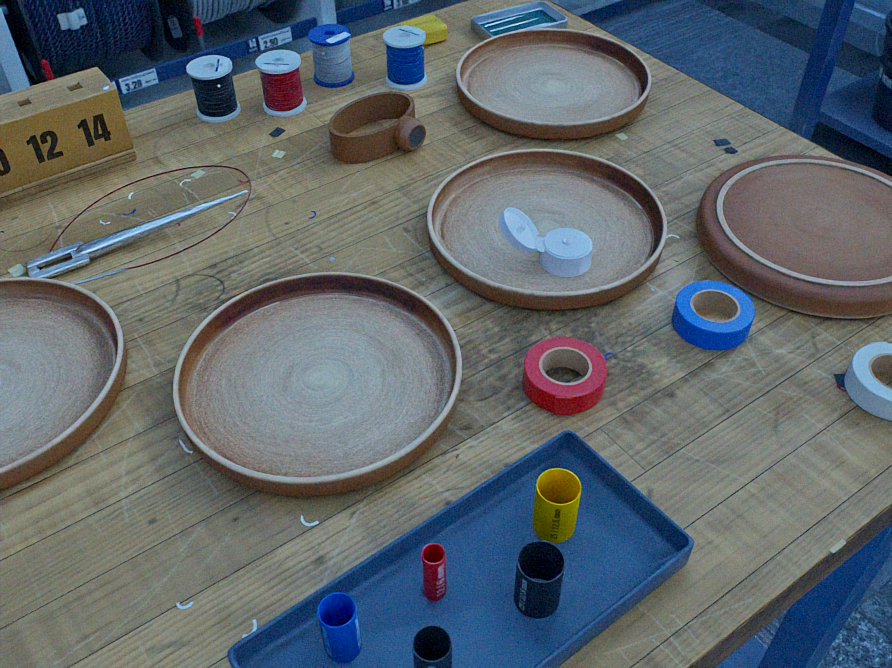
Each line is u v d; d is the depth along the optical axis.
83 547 0.539
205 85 0.862
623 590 0.512
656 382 0.631
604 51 0.965
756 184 0.766
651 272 0.708
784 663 1.100
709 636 0.495
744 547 0.535
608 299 0.683
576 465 0.576
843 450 0.587
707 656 0.491
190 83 2.539
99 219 0.774
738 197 0.753
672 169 0.820
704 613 0.505
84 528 0.549
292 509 0.557
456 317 0.681
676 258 0.729
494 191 0.787
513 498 0.558
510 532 0.540
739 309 0.657
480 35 1.007
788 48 2.836
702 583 0.518
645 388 0.627
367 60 0.975
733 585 0.517
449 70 0.958
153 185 0.810
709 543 0.537
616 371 0.639
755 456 0.584
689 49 2.837
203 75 0.853
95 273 0.722
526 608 0.494
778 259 0.693
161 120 0.890
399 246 0.743
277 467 0.571
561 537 0.530
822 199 0.747
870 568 0.916
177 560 0.532
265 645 0.487
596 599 0.508
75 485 0.572
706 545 0.536
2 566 0.530
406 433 0.590
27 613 0.508
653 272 0.717
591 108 0.884
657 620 0.502
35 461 0.565
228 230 0.761
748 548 0.534
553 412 0.610
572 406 0.603
